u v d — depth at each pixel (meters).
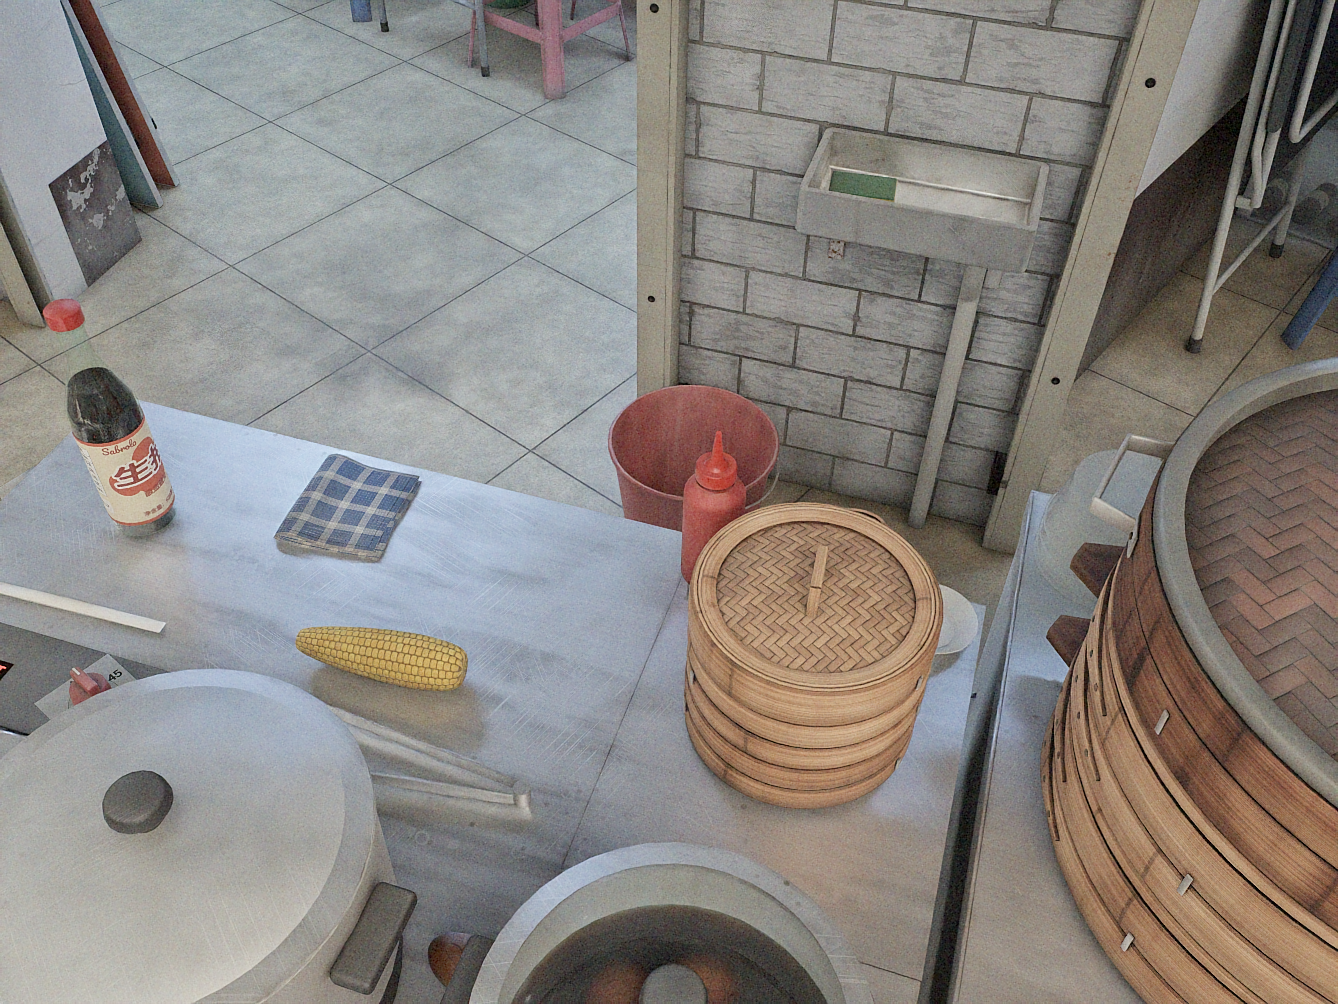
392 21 3.906
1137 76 1.655
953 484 2.317
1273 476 0.896
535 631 1.190
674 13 1.796
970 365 2.122
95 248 2.863
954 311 2.057
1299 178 2.900
